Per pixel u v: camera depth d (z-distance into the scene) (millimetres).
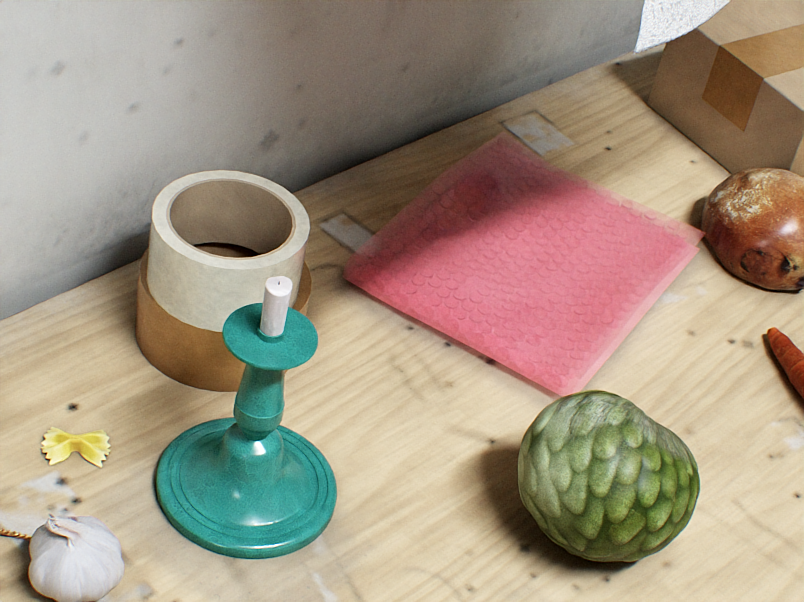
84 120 942
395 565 877
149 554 851
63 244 995
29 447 893
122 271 1020
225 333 816
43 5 862
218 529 862
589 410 859
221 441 876
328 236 1084
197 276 899
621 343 1054
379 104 1157
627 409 867
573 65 1326
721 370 1051
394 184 1142
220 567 854
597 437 850
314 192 1118
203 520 864
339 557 874
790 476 986
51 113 918
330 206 1110
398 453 942
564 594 882
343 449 937
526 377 1013
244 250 994
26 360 944
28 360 945
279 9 1012
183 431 924
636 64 1332
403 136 1205
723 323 1090
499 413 983
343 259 1069
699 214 1183
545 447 861
